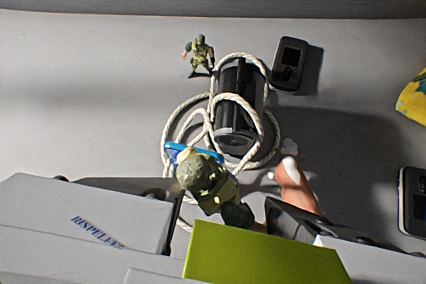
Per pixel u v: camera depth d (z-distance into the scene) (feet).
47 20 1.773
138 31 1.771
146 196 0.287
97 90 1.645
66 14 1.790
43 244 0.183
